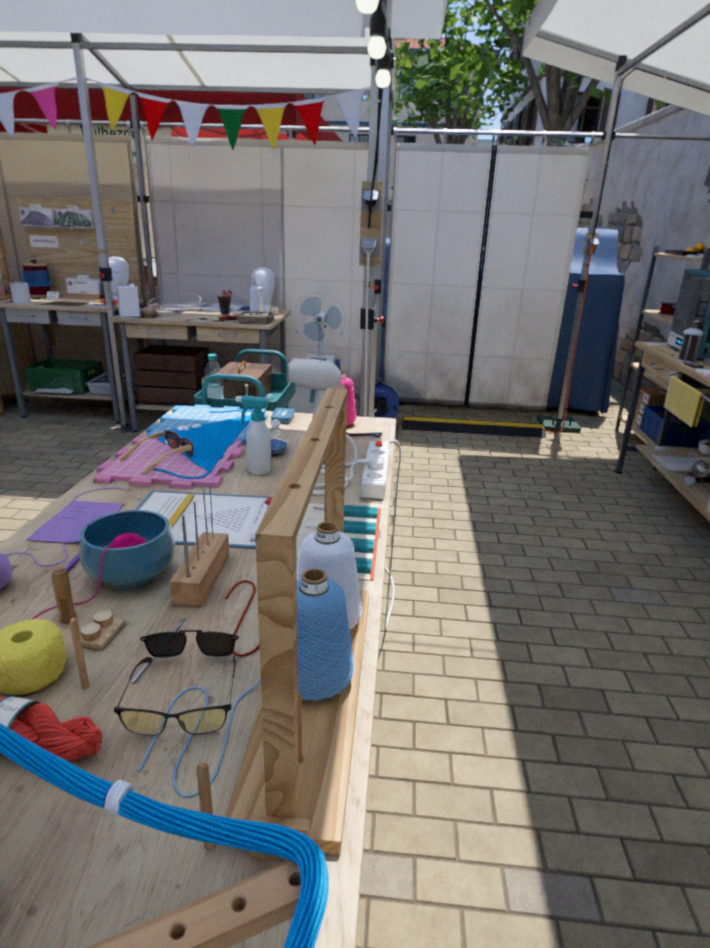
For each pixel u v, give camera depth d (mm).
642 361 3252
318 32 1734
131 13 1759
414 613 2213
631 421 3414
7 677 772
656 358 3075
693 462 3205
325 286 4150
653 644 2093
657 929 1246
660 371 3018
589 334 4380
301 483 563
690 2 2630
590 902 1287
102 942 417
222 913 437
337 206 3945
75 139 3920
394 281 4089
